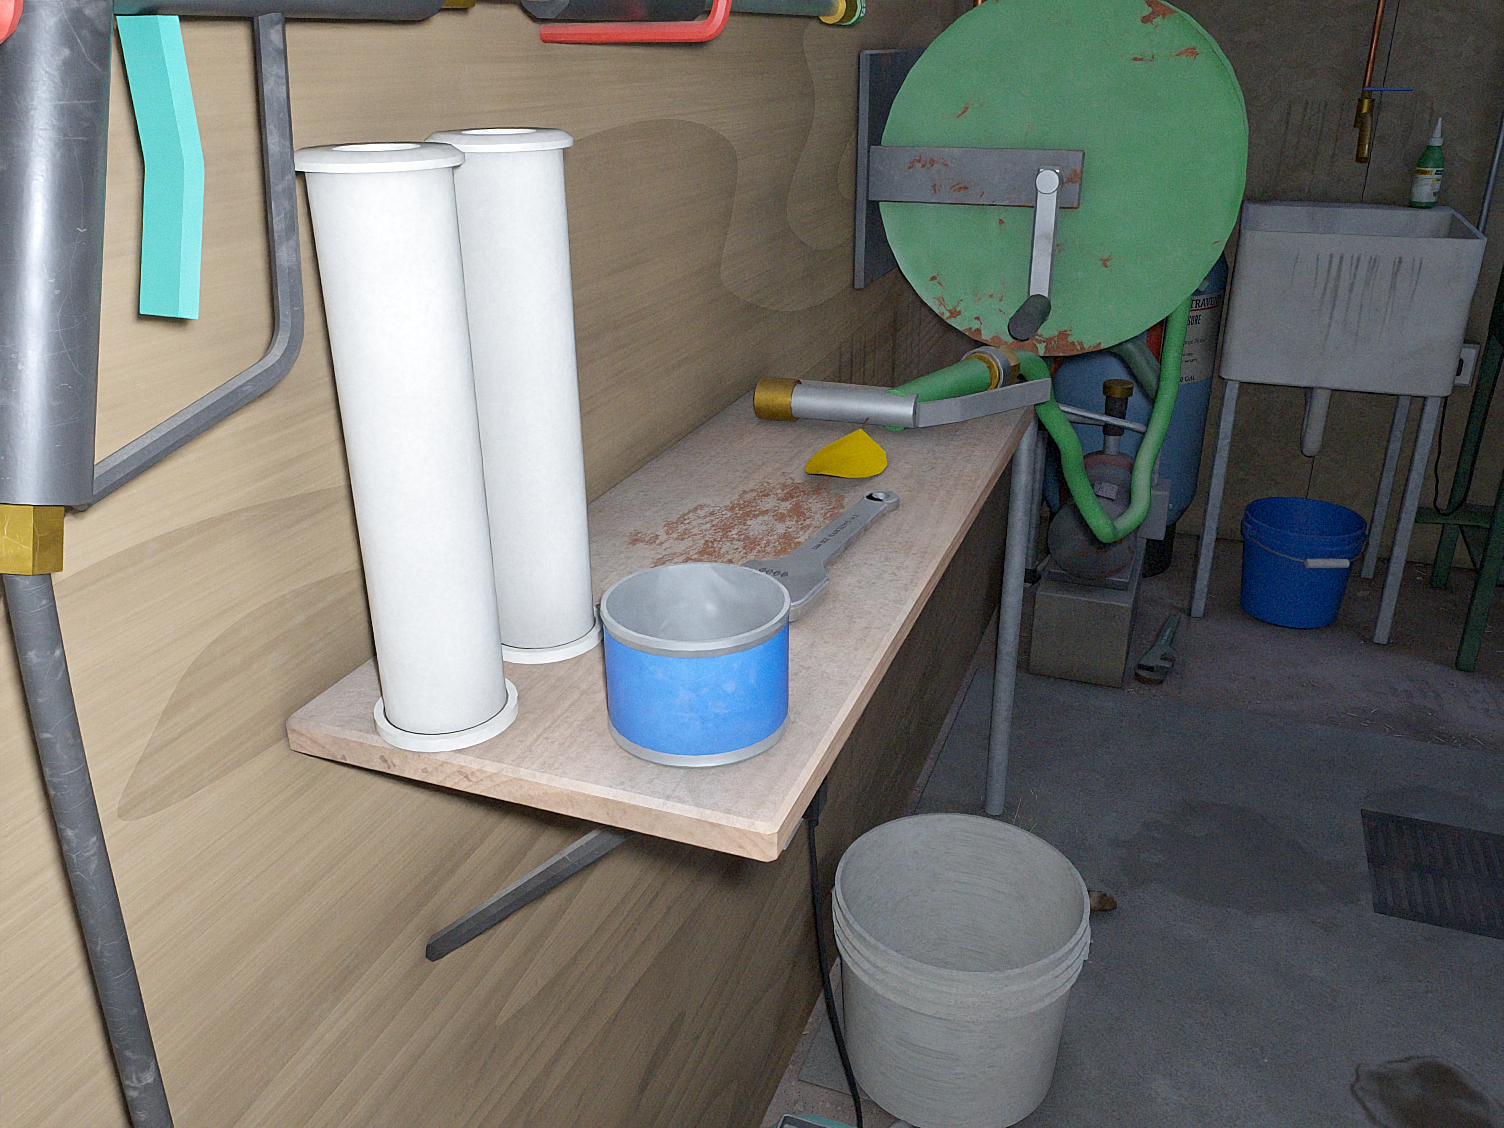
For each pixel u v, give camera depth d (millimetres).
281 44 407
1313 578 2637
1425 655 2584
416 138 582
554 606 589
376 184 432
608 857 908
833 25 1130
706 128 894
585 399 776
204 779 509
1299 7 2682
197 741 502
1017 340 1288
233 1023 546
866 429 941
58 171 325
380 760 533
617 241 788
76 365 337
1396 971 1710
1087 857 1953
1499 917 1811
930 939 1677
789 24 1024
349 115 536
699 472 851
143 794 479
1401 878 1897
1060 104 1186
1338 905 1840
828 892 1579
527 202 514
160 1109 421
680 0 663
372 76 547
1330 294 2398
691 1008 1132
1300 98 2747
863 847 1568
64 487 339
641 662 492
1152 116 1160
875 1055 1465
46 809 437
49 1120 457
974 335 1300
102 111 335
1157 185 1182
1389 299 2363
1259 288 2440
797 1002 1505
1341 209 2702
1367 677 2498
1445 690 2446
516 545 573
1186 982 1694
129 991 400
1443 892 1863
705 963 1152
